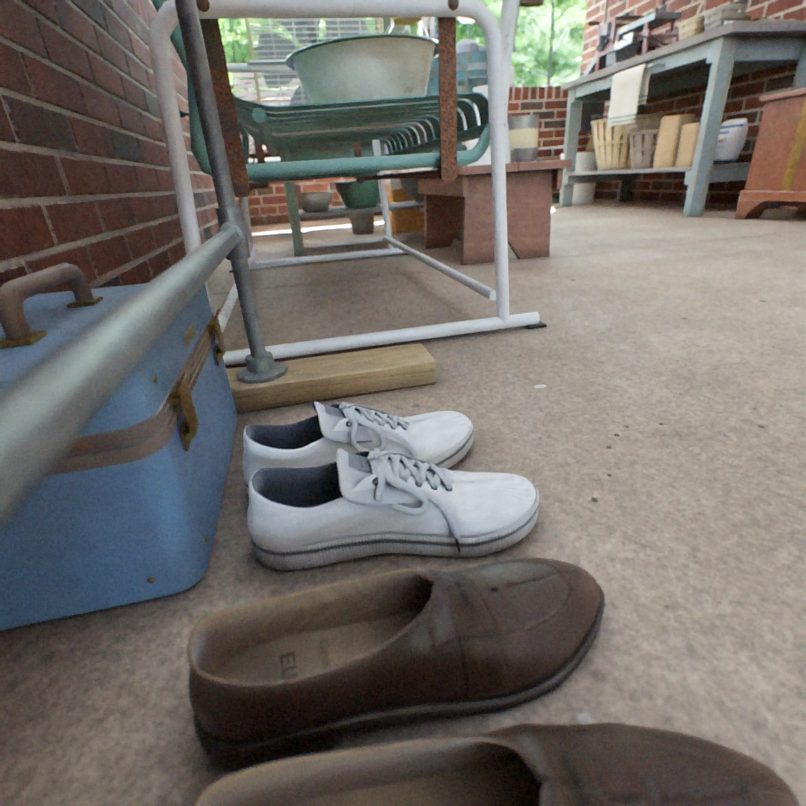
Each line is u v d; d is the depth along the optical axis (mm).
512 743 190
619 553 368
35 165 686
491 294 862
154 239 1216
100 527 318
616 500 426
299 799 208
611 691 273
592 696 271
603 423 554
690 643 296
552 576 308
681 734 226
